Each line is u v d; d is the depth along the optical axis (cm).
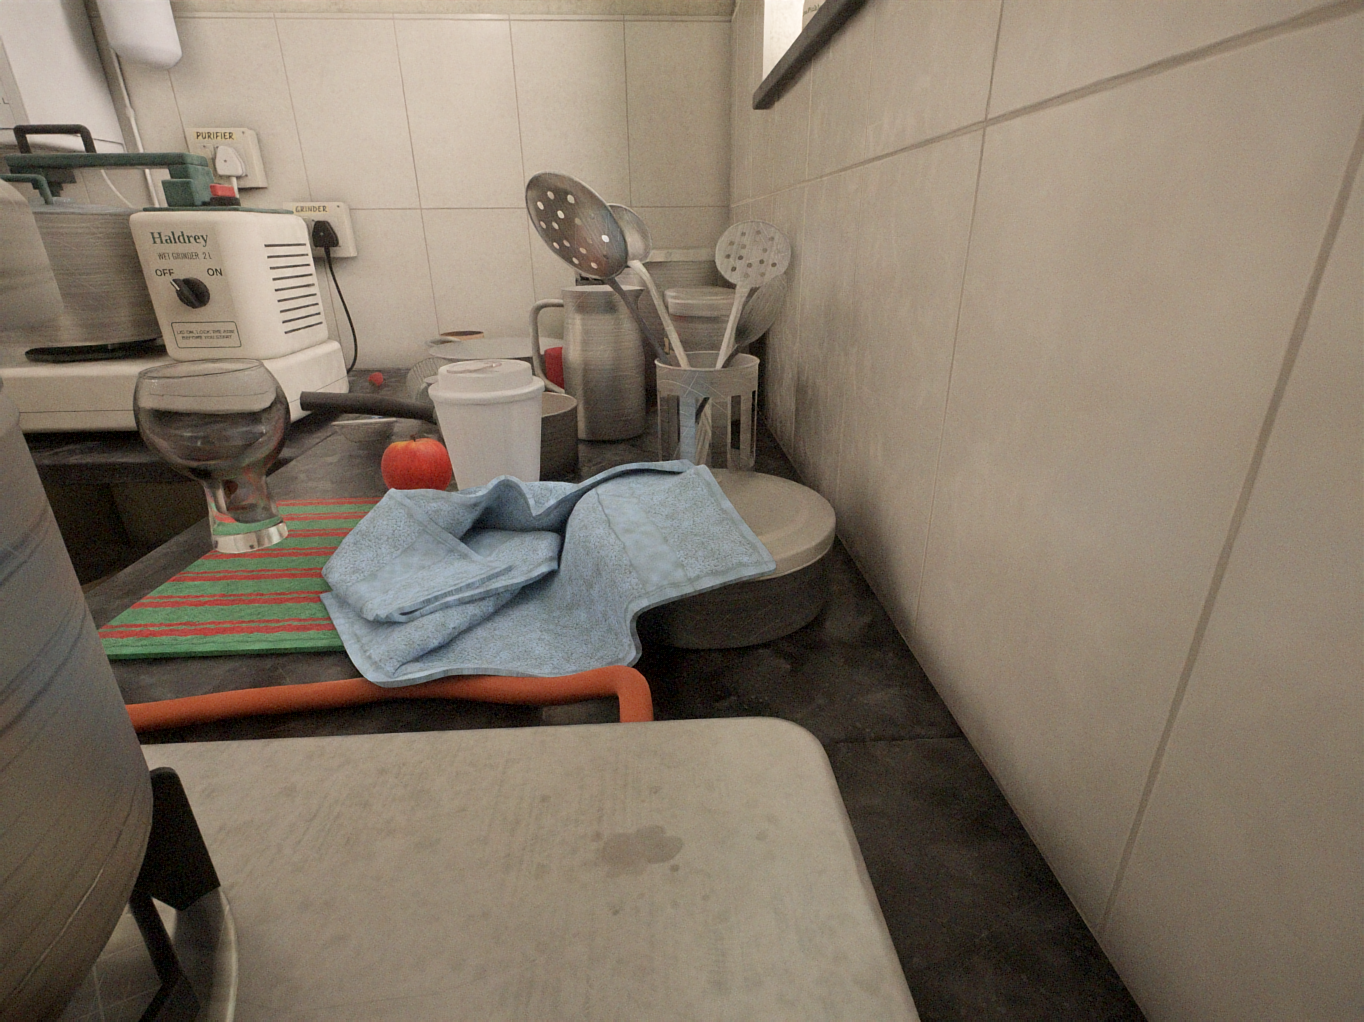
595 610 46.4
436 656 43.8
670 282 114.1
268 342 92.3
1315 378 17.1
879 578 50.9
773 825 21.1
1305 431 17.4
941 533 39.7
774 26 90.5
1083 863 27.2
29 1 104.7
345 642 44.8
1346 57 16.1
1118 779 25.0
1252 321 18.8
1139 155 22.9
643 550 43.5
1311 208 17.1
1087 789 26.8
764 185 94.0
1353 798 16.5
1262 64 18.3
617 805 21.8
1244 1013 19.8
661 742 24.5
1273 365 18.3
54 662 12.0
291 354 97.4
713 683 41.9
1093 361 25.6
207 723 38.8
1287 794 18.2
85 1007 16.2
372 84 122.3
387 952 17.4
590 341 86.0
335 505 69.0
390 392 120.6
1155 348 22.5
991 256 33.0
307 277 101.5
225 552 58.8
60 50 110.0
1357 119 15.9
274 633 46.7
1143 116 22.7
